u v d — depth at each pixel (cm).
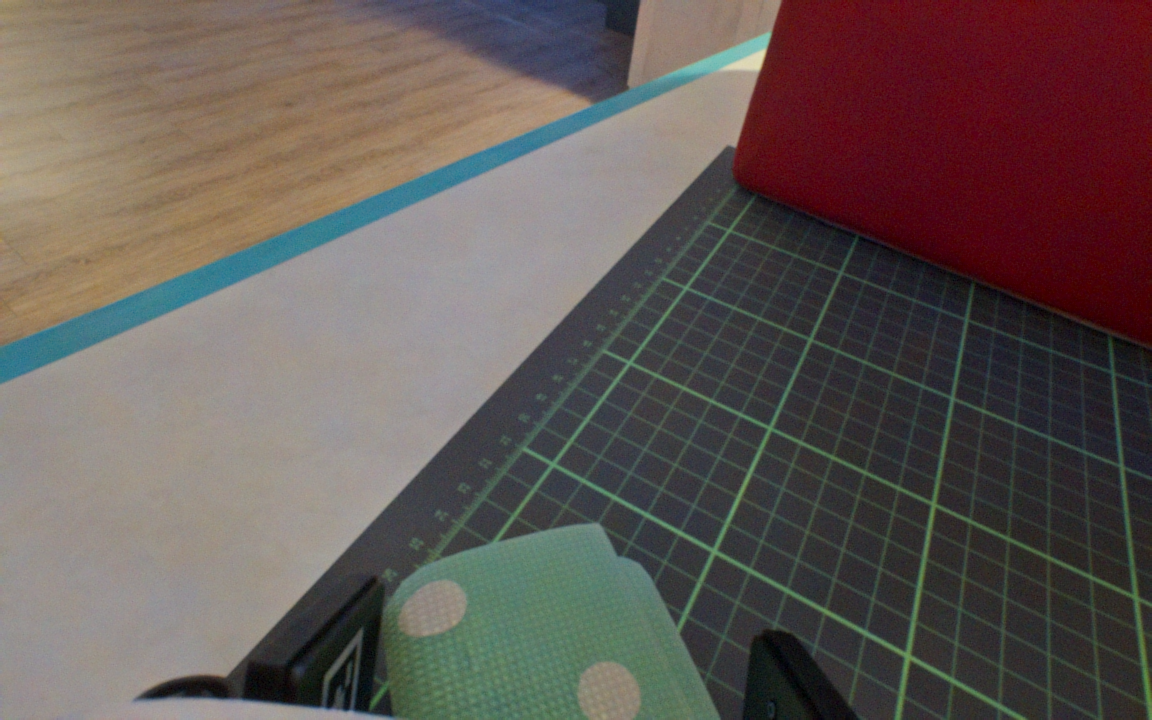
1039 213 23.3
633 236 27.0
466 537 16.1
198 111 214.1
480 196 28.1
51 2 265.0
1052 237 23.5
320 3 300.0
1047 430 20.7
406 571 15.3
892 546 17.1
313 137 209.4
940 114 23.4
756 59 44.0
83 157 187.2
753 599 15.6
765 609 15.5
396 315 22.1
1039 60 21.0
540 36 297.6
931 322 24.2
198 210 174.5
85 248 158.5
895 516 17.8
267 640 13.8
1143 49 19.5
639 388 20.3
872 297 25.0
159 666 13.6
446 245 25.3
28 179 176.6
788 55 25.3
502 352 21.3
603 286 23.9
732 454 18.8
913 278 26.2
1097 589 16.8
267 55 252.1
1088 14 19.8
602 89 260.3
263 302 21.9
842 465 18.9
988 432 20.4
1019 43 21.0
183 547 15.5
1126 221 22.0
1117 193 21.7
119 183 179.8
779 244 27.1
